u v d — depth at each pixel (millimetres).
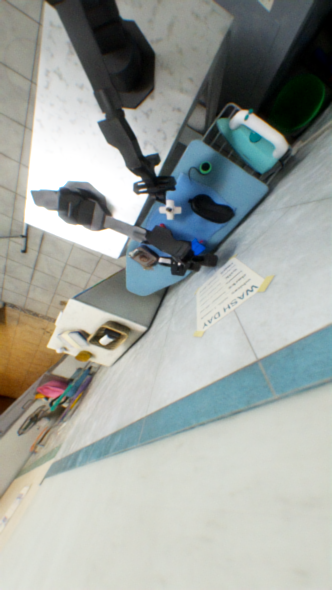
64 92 552
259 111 959
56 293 2102
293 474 119
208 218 750
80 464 441
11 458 1652
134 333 934
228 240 774
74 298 837
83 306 841
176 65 503
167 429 250
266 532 112
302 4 473
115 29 404
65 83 540
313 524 99
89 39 282
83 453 478
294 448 128
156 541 165
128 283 998
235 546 119
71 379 1691
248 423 168
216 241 817
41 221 803
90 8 358
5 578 378
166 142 606
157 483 210
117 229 450
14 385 3773
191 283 816
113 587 170
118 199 725
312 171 471
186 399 260
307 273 227
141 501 212
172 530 160
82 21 268
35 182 709
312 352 155
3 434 1756
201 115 1111
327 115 812
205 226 778
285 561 99
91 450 443
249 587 103
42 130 611
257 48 625
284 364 170
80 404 1249
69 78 533
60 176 690
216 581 116
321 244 242
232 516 131
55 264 1857
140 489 226
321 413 128
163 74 515
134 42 449
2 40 990
